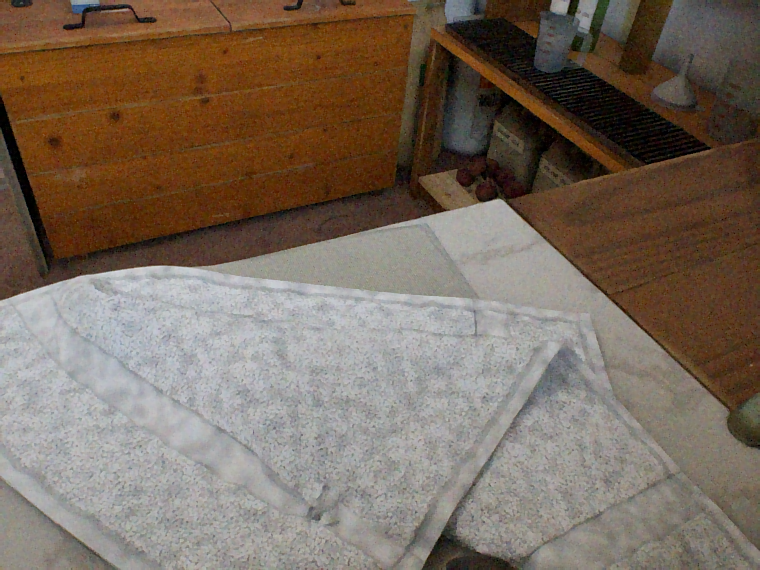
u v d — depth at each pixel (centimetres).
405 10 169.4
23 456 32.3
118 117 152.7
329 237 191.1
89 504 30.8
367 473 31.9
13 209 187.4
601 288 47.1
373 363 36.7
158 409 34.9
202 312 37.7
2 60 133.7
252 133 172.4
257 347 35.6
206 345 35.7
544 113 143.9
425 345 37.7
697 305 46.5
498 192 188.1
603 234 52.0
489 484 32.4
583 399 37.6
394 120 192.3
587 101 143.7
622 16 178.9
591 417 36.6
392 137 196.0
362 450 32.7
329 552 29.0
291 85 168.9
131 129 156.0
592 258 49.5
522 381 36.7
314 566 28.7
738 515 34.0
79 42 137.4
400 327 41.1
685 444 37.2
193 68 153.8
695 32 160.8
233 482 32.1
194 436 33.8
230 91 161.9
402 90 186.7
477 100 216.4
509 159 197.4
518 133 191.1
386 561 28.6
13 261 171.1
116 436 33.7
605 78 159.2
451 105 222.6
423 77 200.7
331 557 28.9
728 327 45.1
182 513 30.8
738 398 40.2
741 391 40.7
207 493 31.6
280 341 36.4
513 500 31.6
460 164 229.1
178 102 157.3
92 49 140.6
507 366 37.1
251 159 177.4
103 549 29.3
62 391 35.3
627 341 43.1
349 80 176.2
